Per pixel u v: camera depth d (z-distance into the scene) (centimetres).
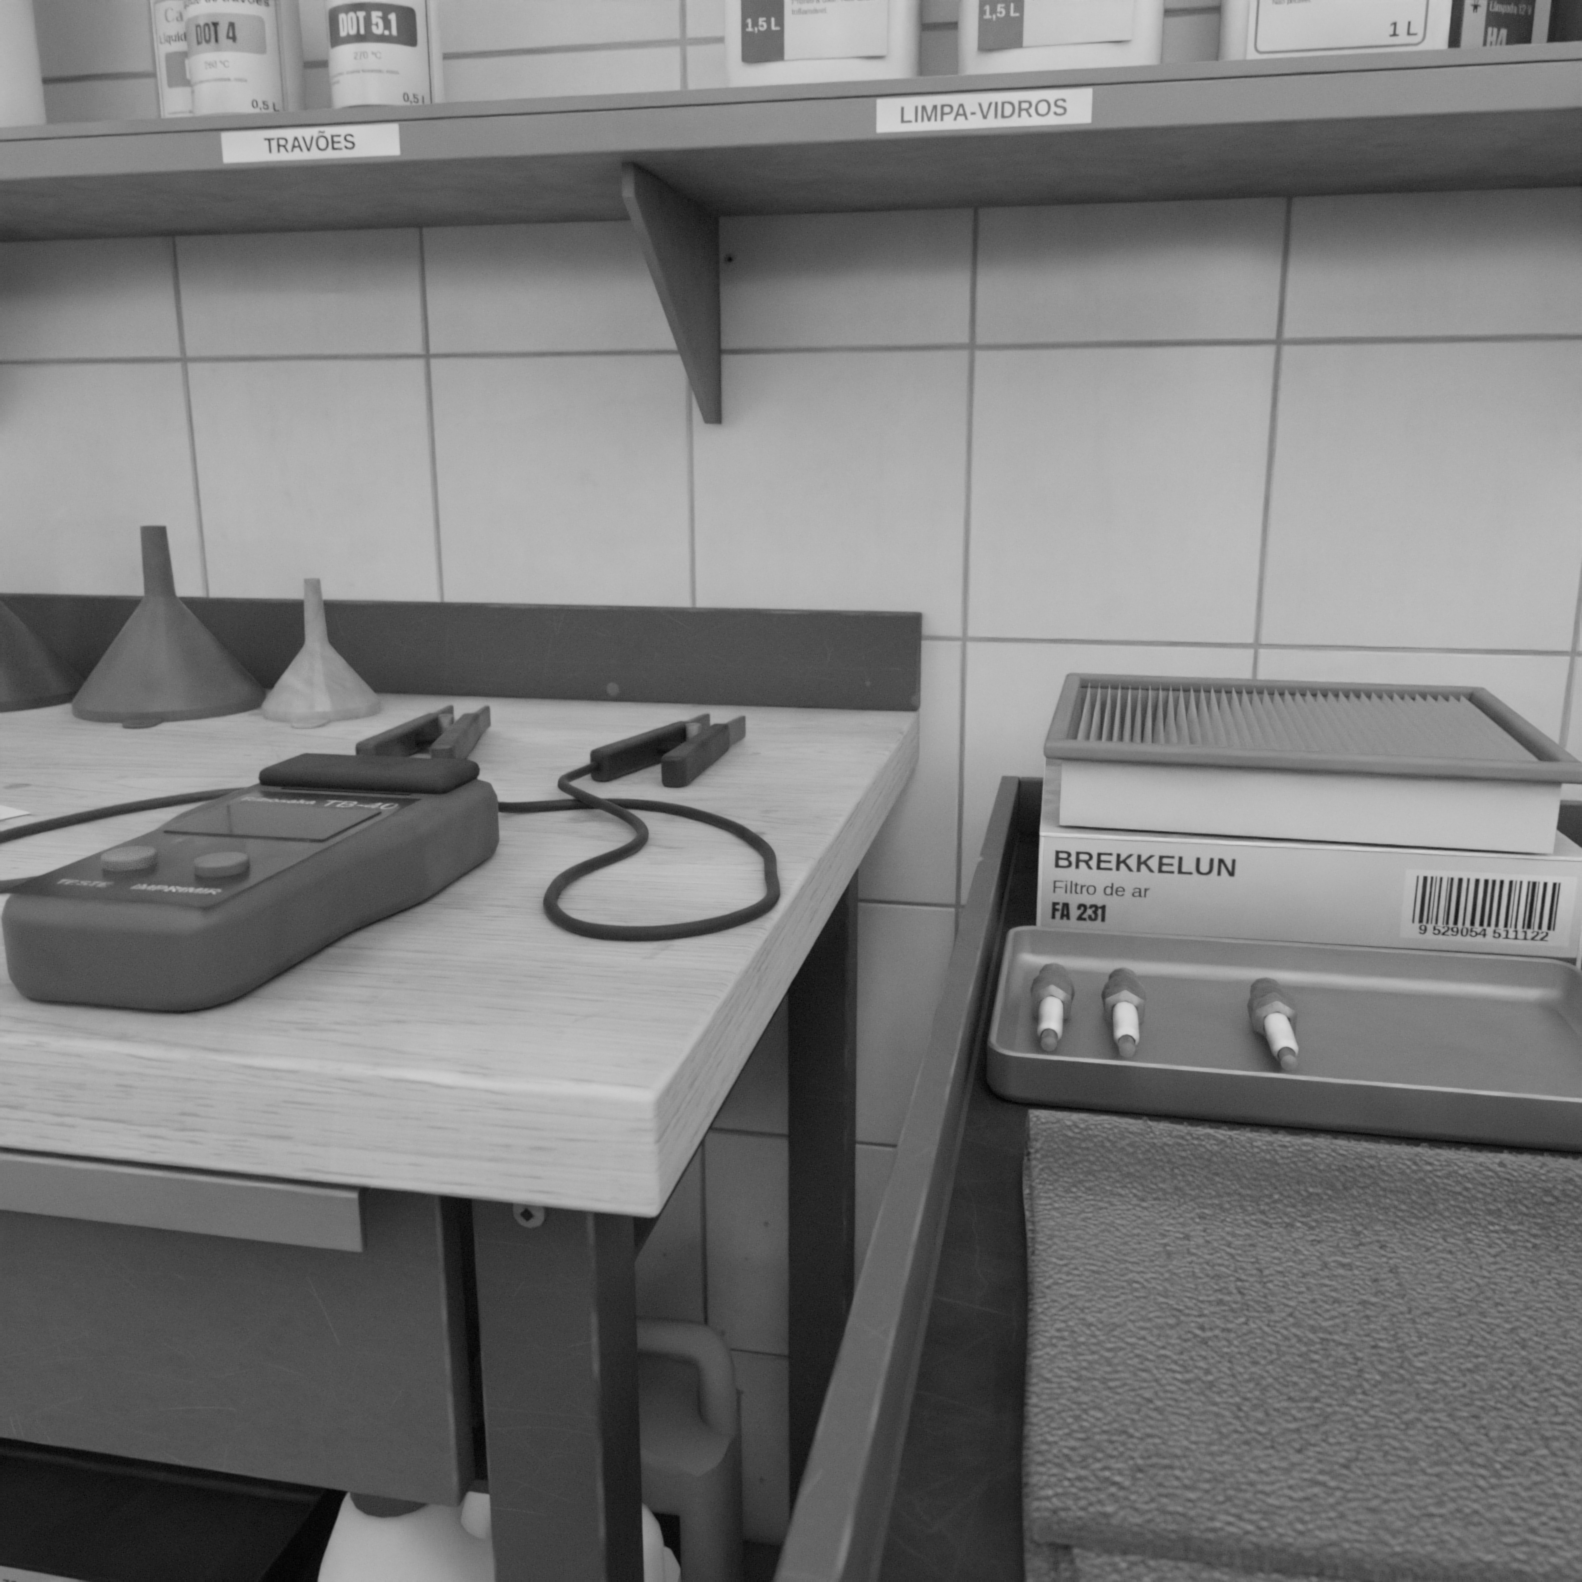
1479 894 65.3
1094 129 71.5
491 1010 45.8
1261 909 67.4
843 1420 30.0
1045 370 94.9
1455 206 87.9
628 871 61.3
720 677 102.3
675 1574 85.0
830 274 96.3
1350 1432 33.0
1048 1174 44.0
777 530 101.0
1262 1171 43.5
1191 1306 37.8
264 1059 42.2
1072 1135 45.0
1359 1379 34.9
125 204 91.8
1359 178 83.5
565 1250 47.1
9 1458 124.1
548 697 105.4
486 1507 82.1
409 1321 48.4
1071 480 96.2
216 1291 49.7
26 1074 44.0
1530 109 67.5
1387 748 69.4
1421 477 91.8
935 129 72.9
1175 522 95.5
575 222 99.0
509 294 101.1
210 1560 112.6
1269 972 63.9
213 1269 49.5
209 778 79.3
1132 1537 29.5
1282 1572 29.1
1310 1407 33.9
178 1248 49.6
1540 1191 42.3
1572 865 64.3
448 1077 41.0
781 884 59.4
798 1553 26.3
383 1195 47.4
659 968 49.6
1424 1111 49.1
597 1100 40.1
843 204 91.9
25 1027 44.5
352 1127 42.0
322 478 107.2
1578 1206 41.6
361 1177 42.3
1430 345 89.9
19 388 110.6
